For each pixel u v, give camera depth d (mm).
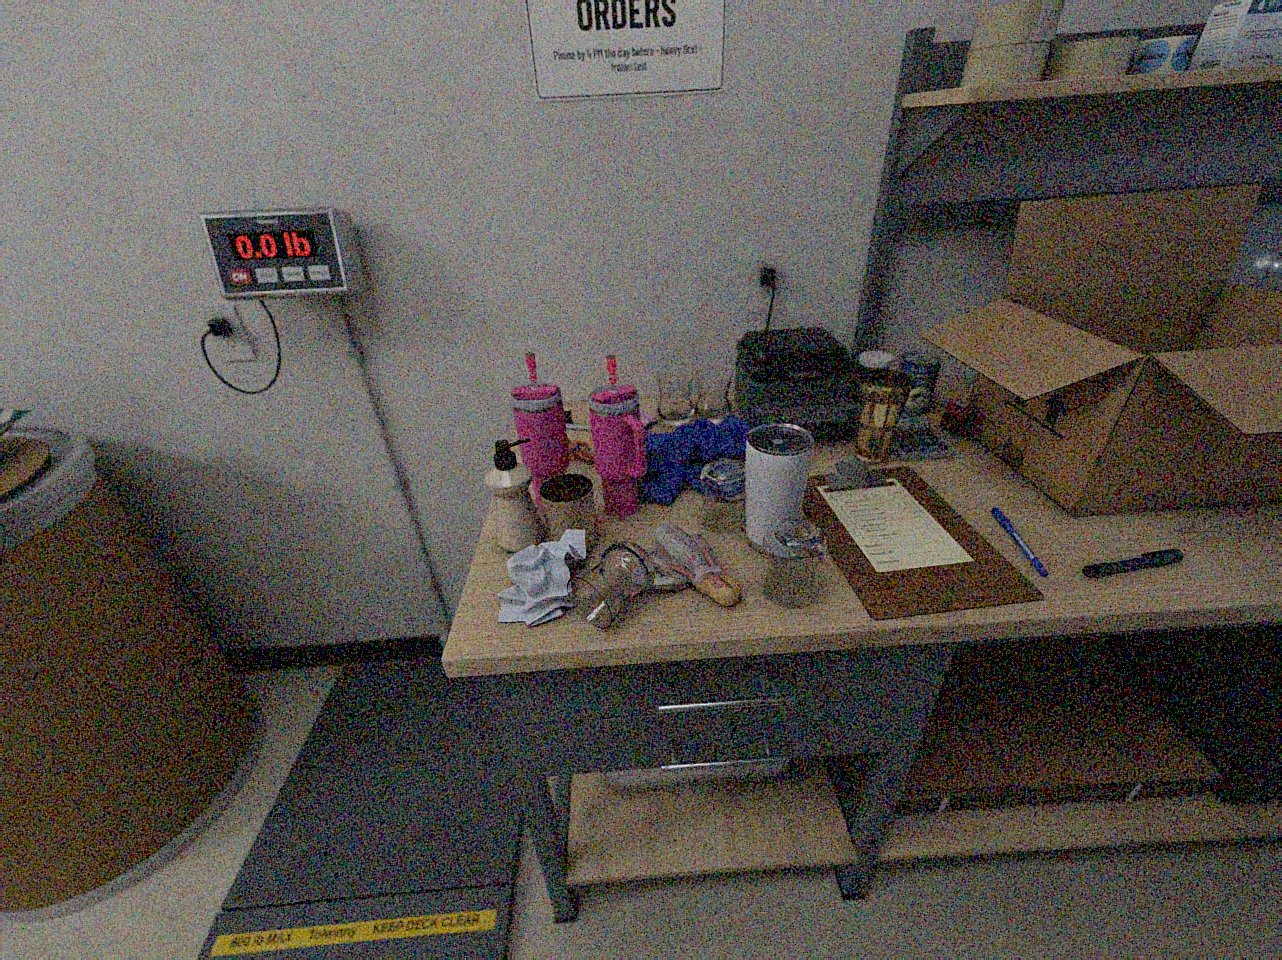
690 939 1114
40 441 1136
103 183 1020
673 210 1090
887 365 1113
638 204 1081
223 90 956
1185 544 779
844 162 1062
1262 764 1034
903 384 951
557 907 1112
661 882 1199
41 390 1220
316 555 1503
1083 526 821
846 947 1094
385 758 1420
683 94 990
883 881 1184
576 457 1063
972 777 1090
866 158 1060
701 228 1110
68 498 1039
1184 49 831
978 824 1097
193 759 1288
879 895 1163
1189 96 1037
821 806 1136
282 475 1364
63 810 1100
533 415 806
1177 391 732
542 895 1189
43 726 1031
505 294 1159
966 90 802
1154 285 960
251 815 1362
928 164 1072
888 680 777
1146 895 1150
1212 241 938
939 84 966
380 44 933
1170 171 1103
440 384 1259
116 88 949
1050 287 950
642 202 1080
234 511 1413
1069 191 1112
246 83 952
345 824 1289
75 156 997
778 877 1197
